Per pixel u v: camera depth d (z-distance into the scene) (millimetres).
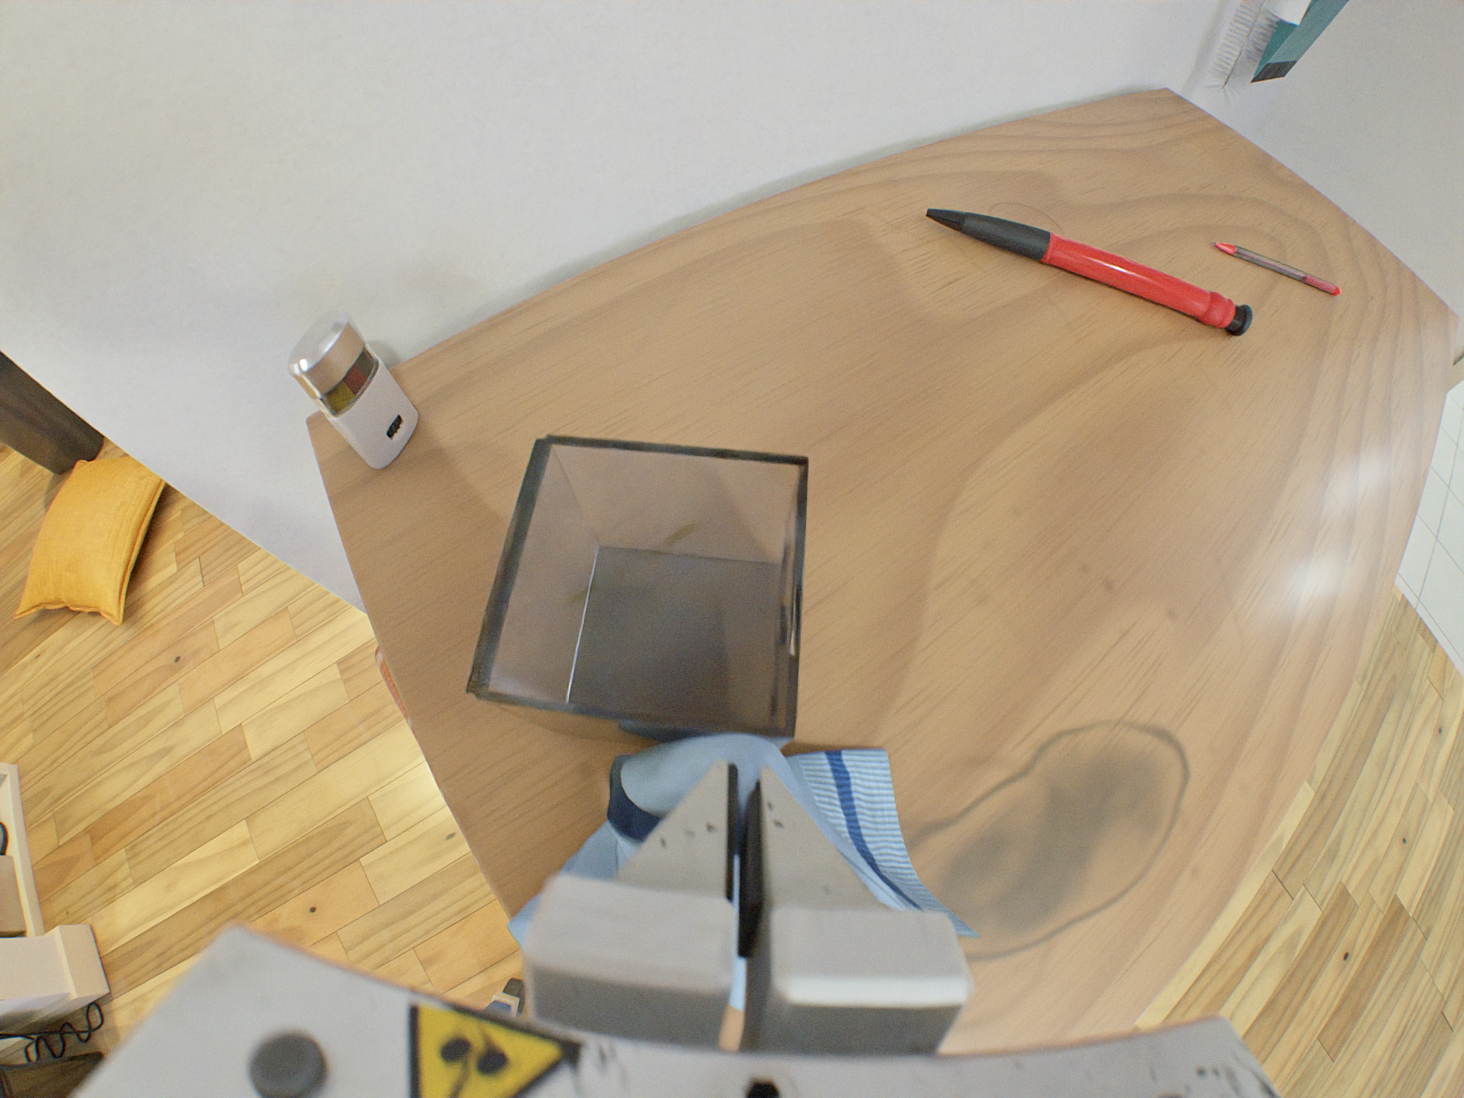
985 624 215
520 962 781
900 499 240
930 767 190
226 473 266
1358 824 823
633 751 193
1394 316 335
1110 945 158
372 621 212
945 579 223
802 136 339
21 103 99
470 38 191
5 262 126
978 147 386
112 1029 614
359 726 949
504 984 763
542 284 317
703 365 273
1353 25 605
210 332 210
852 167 388
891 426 258
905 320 290
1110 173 384
